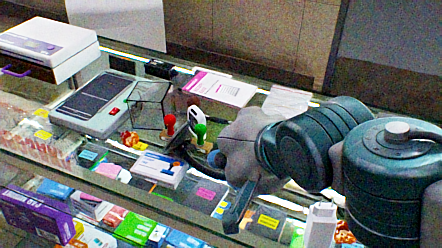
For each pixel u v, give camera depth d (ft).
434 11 7.112
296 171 1.190
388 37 7.661
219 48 9.373
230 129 1.607
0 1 11.629
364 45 7.929
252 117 1.588
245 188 1.551
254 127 1.546
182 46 9.755
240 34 8.937
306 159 1.113
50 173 2.678
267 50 8.870
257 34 8.759
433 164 0.863
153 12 5.574
